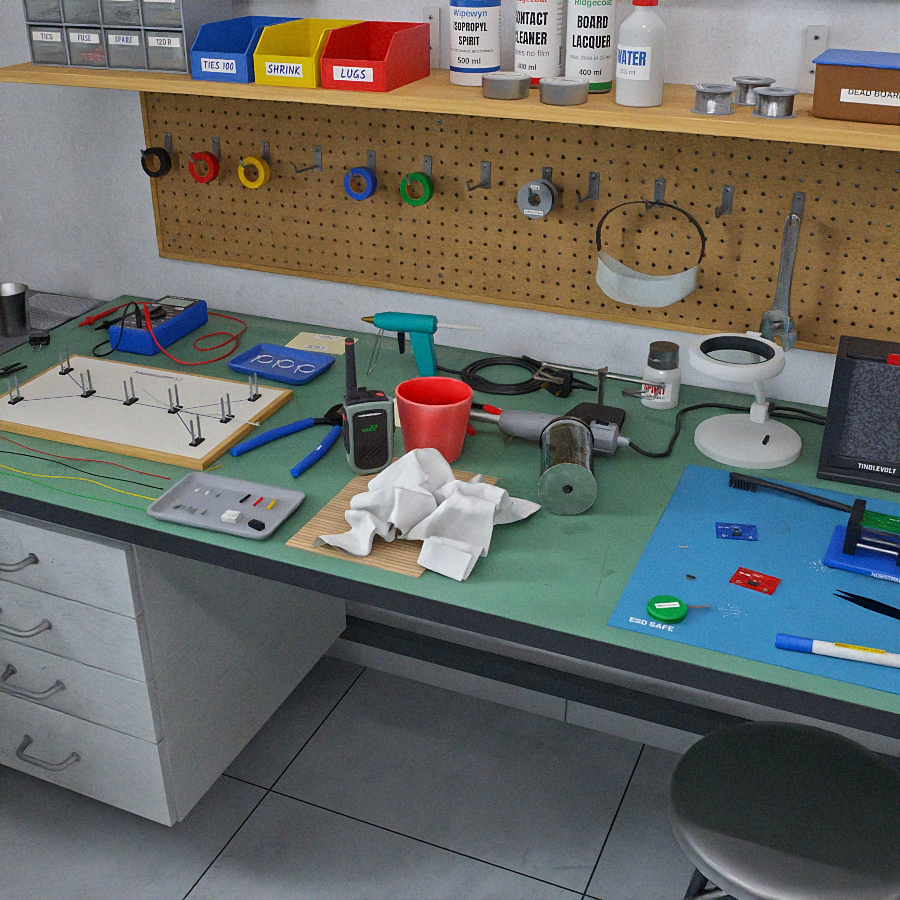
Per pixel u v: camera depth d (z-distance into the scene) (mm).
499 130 1710
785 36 1504
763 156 1570
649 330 1768
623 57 1398
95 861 1864
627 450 1562
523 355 1843
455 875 1839
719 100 1365
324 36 1552
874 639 1169
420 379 1553
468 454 1553
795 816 1298
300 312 2025
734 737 1414
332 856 1876
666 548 1330
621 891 1808
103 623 1554
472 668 2107
